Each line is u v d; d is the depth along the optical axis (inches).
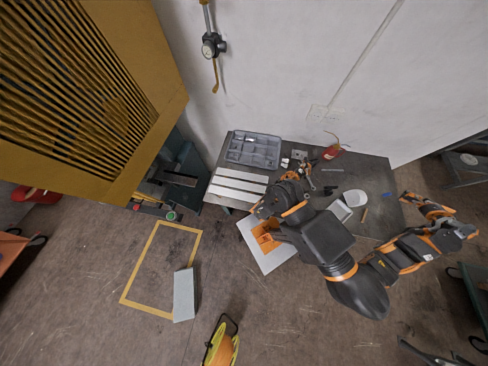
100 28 12.52
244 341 44.05
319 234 12.48
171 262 53.45
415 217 60.36
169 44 22.37
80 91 12.64
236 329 45.05
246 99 28.38
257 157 34.34
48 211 62.22
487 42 15.26
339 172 32.55
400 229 27.07
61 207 62.98
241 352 43.01
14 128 9.29
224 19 18.26
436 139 27.10
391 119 25.47
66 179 12.37
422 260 14.53
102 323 46.04
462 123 23.39
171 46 22.57
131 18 14.83
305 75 22.08
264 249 38.44
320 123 29.69
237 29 18.88
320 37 17.80
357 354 42.71
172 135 35.59
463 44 15.75
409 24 15.32
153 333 44.94
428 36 15.79
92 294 49.36
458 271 48.45
